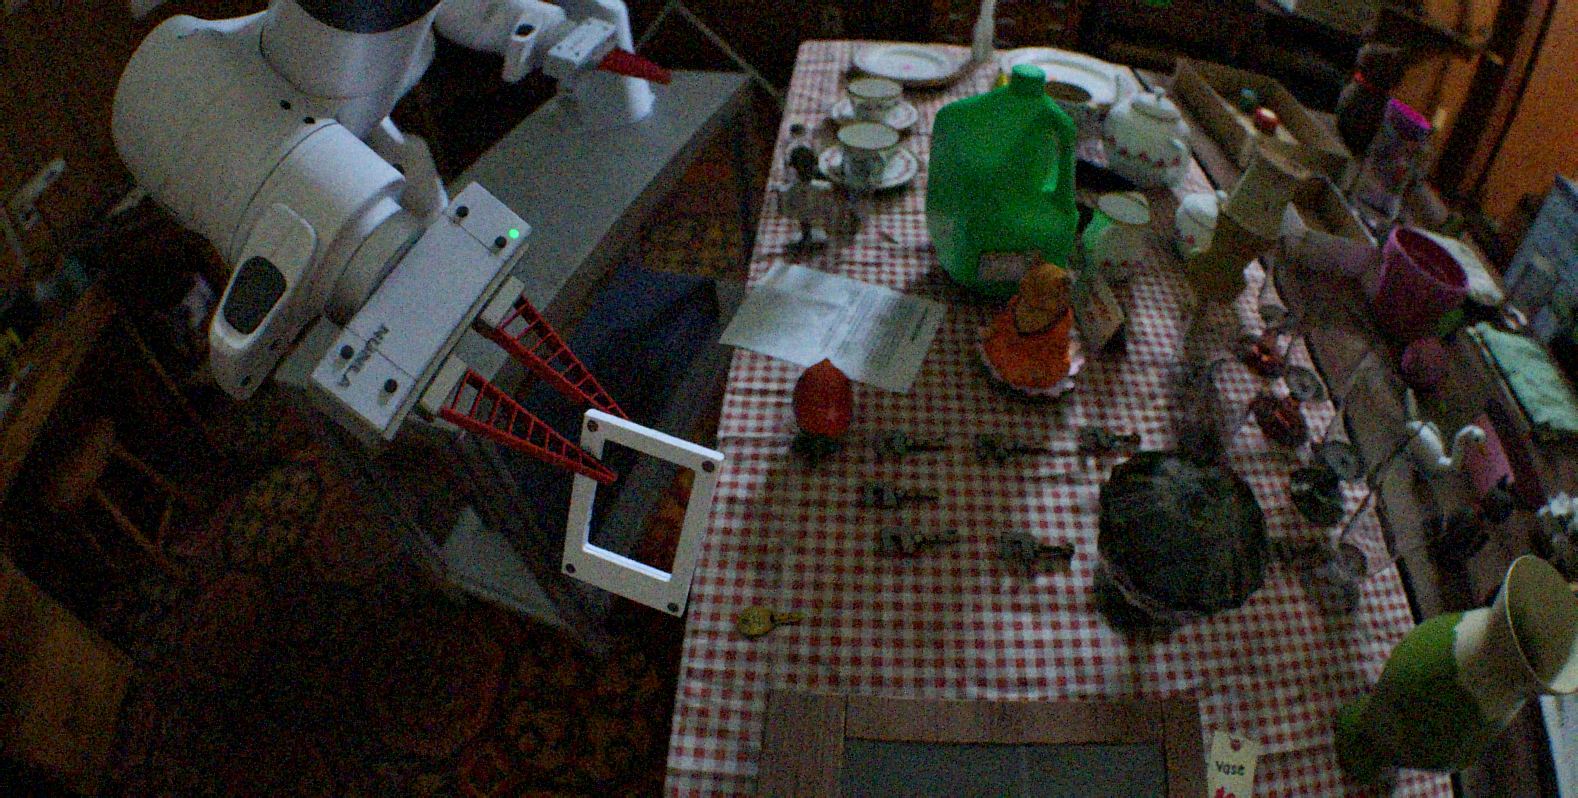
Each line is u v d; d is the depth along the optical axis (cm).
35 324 86.8
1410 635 39.8
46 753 72.6
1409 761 36.5
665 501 151.0
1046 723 42.2
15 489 94.5
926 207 78.9
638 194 100.1
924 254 83.5
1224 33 200.3
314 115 23.9
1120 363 72.6
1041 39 217.7
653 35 260.2
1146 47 213.9
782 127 104.2
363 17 22.1
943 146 68.5
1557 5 148.4
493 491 82.3
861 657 53.6
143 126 17.9
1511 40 182.3
